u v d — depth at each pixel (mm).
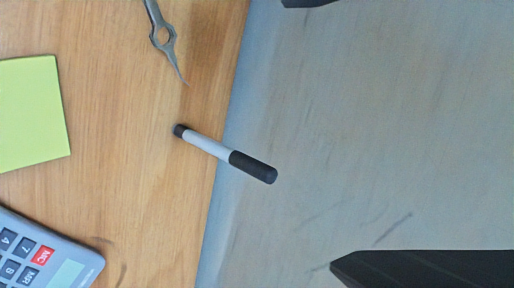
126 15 222
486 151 217
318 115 301
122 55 233
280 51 321
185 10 261
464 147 227
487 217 221
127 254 310
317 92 299
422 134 245
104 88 231
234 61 331
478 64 214
